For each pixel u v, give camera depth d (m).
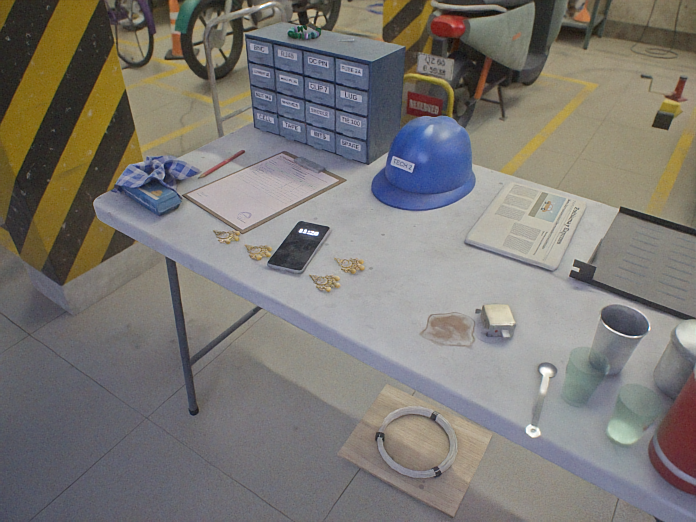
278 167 1.348
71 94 1.671
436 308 0.945
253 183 1.284
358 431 1.590
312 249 1.066
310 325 0.934
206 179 1.308
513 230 1.117
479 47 2.702
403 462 1.510
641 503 0.688
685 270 1.028
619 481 0.692
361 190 1.268
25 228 1.809
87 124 1.753
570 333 0.897
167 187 1.198
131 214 1.183
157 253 2.216
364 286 0.992
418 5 3.241
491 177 1.321
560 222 1.142
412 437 1.574
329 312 0.936
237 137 1.497
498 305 0.909
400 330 0.902
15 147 1.589
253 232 1.129
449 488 1.448
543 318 0.926
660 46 4.799
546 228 1.123
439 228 1.143
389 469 1.492
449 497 1.427
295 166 1.352
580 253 1.075
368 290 0.983
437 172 1.188
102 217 1.215
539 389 0.804
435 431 1.591
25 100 1.563
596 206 1.217
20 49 1.500
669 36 4.719
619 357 0.795
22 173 1.635
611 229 1.138
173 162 1.283
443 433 1.585
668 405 0.780
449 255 1.068
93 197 1.872
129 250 2.089
